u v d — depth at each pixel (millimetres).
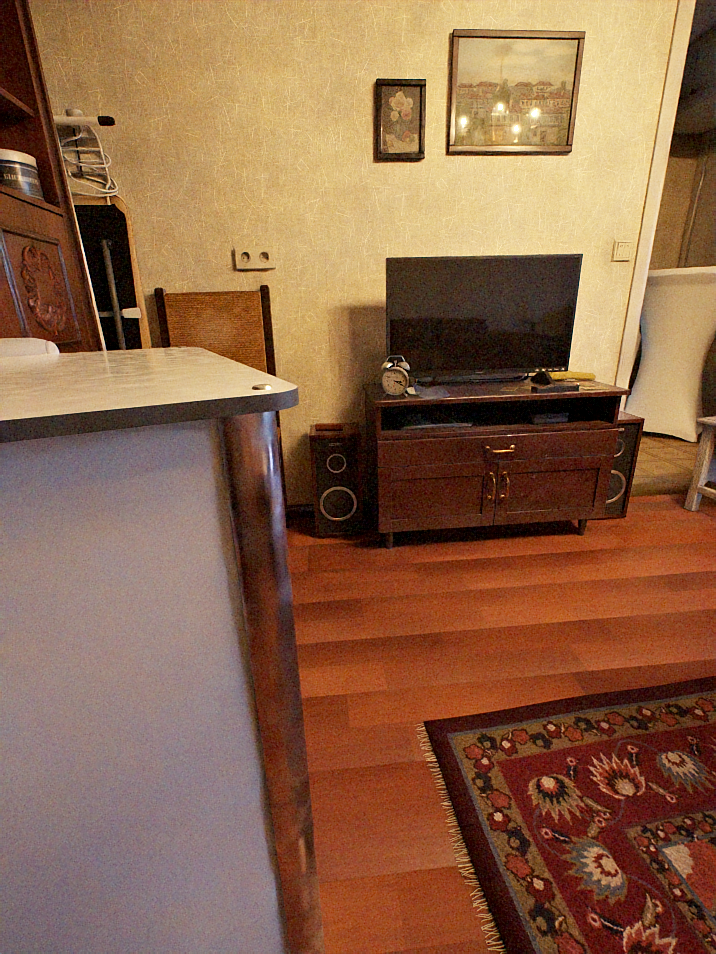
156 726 283
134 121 1602
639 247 1890
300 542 1941
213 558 266
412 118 1664
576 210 1832
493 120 1690
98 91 1565
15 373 360
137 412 211
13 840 265
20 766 253
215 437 245
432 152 1718
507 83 1654
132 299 1757
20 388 279
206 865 336
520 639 1338
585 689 1157
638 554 1771
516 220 1825
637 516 2087
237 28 1542
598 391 1645
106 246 1661
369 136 1682
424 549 1855
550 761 968
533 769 952
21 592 227
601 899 741
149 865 313
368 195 1747
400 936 711
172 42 1539
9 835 263
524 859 798
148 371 347
